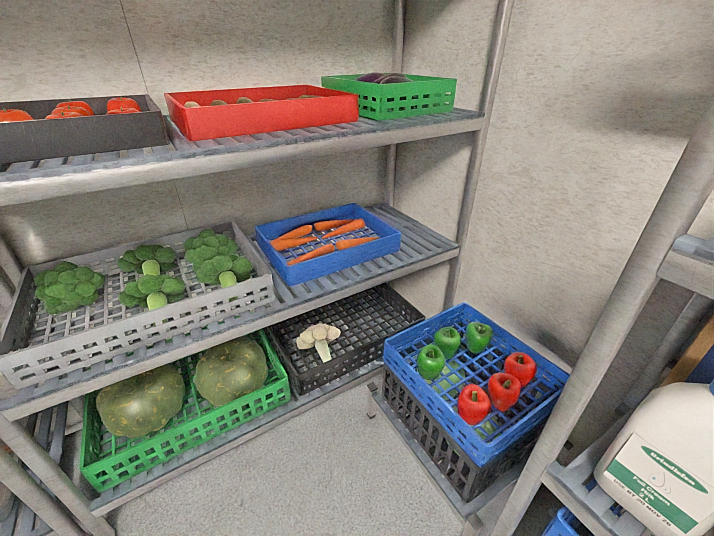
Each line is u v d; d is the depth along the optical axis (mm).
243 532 1003
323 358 1252
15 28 770
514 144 972
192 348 818
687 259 333
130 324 750
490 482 945
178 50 931
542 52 843
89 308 895
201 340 820
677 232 334
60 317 875
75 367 731
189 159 628
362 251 1060
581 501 522
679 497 434
